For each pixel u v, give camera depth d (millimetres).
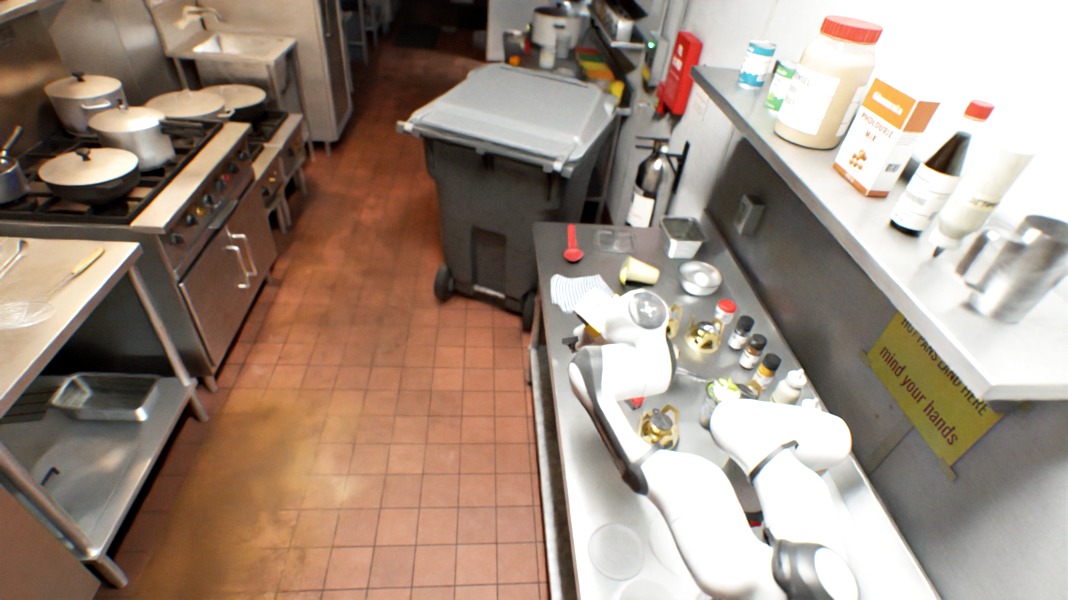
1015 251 714
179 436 2222
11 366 1327
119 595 1748
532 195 2414
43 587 1392
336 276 3142
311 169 4094
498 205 2516
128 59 2869
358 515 2051
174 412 2035
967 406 986
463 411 2490
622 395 888
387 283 3143
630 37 3028
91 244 1727
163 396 2085
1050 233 733
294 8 3565
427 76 6014
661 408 1455
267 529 1970
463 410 2494
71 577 1492
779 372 1580
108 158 1839
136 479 1815
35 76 2129
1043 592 846
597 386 856
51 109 2216
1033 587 862
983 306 763
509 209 2507
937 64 1078
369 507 2080
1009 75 929
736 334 1629
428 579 1898
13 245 1681
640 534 1170
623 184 3416
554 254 1967
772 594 693
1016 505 894
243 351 2621
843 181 1079
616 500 1228
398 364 2668
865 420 1249
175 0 3265
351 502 2088
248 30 3626
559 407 1421
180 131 2050
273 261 3186
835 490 1309
